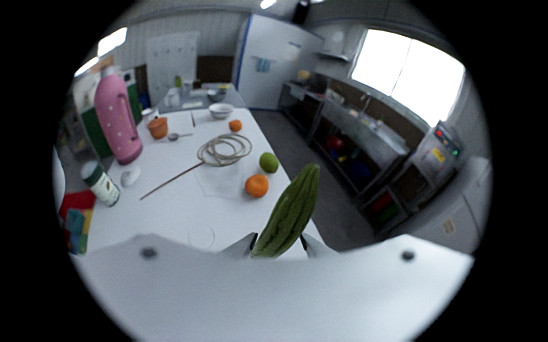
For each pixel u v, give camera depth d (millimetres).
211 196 312
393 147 900
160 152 364
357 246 1008
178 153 384
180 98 774
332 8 1107
